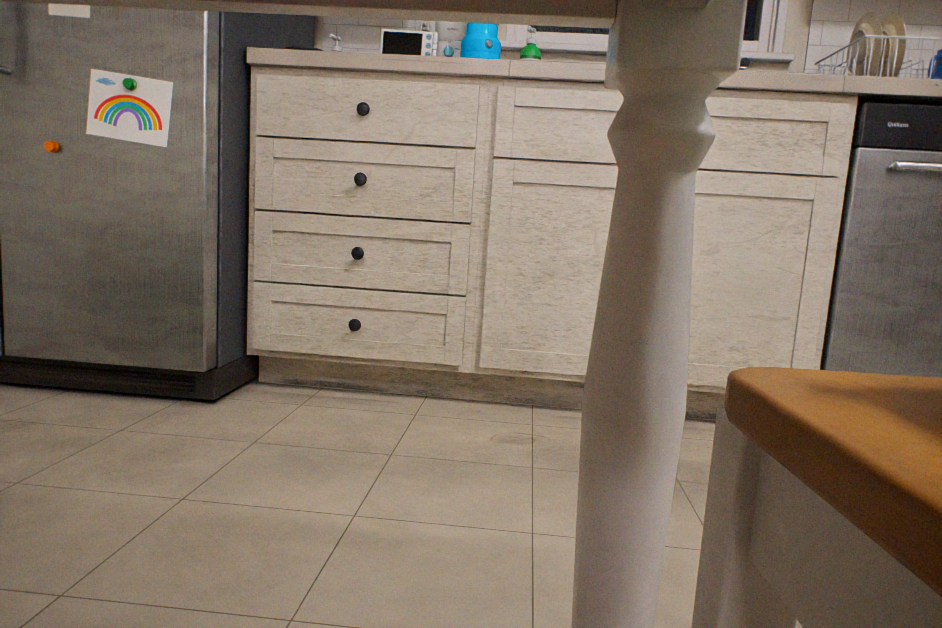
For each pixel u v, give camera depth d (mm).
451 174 1746
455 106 1714
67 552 974
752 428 271
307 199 1778
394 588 934
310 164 1772
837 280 1702
